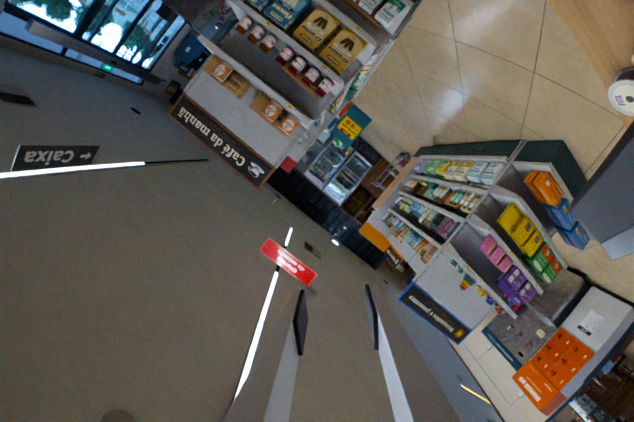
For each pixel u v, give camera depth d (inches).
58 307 40.26
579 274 116.61
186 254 91.70
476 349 157.33
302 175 309.88
